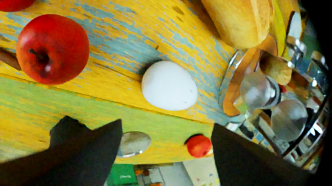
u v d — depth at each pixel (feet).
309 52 2.182
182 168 8.043
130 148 0.898
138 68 0.550
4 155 4.061
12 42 0.326
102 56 0.479
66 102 0.557
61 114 0.590
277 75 0.446
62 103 0.555
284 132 0.305
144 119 0.756
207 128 1.057
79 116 0.626
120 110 0.668
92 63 0.485
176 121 0.852
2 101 0.441
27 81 0.445
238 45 0.380
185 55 0.562
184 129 0.946
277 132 0.338
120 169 4.906
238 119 1.195
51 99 0.526
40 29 0.223
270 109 0.493
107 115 0.667
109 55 0.484
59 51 0.264
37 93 0.486
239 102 0.718
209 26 0.489
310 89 0.252
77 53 0.295
